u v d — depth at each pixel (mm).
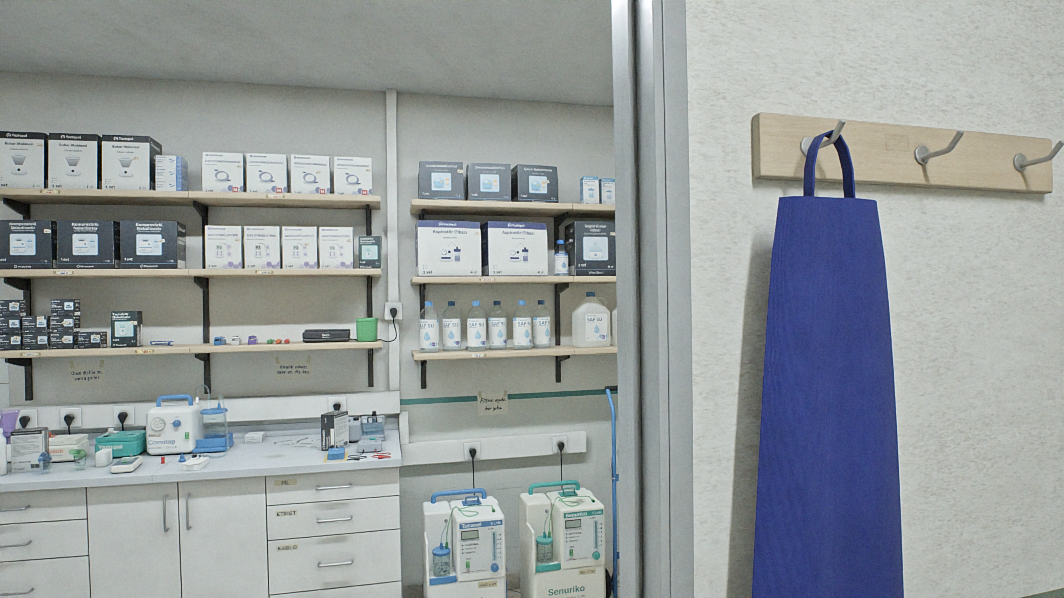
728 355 740
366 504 2452
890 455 724
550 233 3259
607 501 3334
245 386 2884
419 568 3082
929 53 820
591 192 3052
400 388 3063
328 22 2285
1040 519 869
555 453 3210
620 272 822
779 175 738
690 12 729
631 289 758
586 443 3305
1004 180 828
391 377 3004
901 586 737
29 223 2483
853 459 708
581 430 3298
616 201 832
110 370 2740
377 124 3039
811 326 690
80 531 2196
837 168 758
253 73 2770
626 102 764
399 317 2990
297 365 2941
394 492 2480
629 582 774
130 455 2478
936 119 822
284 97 2930
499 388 3188
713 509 735
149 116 2782
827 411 699
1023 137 838
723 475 738
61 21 2195
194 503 2294
